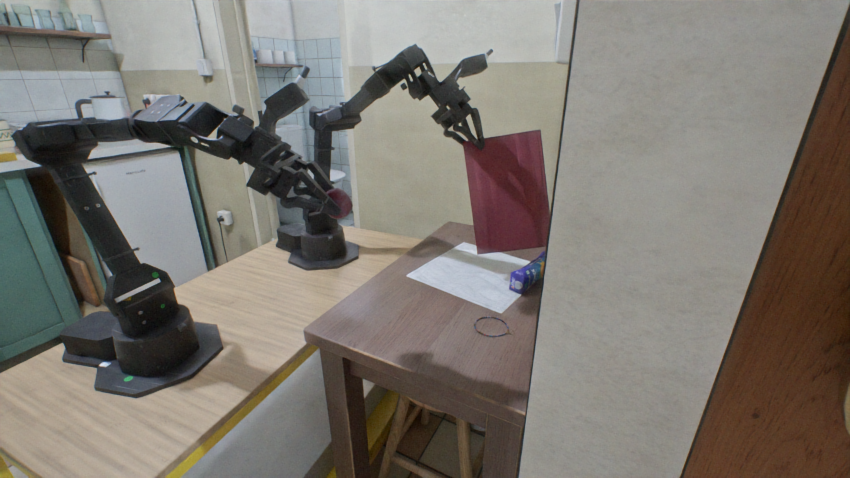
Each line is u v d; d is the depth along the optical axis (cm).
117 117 198.1
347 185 363.9
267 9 308.1
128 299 68.8
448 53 133.8
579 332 37.6
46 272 169.8
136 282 69.2
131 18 207.1
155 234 207.8
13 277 161.2
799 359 39.3
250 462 103.2
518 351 70.0
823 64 23.8
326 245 111.0
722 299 30.8
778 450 43.1
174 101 52.4
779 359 40.1
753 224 28.2
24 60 192.6
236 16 183.5
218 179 218.7
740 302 30.2
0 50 184.9
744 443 44.6
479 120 71.0
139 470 53.8
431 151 149.6
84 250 186.9
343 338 73.8
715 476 47.6
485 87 131.9
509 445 63.4
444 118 75.6
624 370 36.7
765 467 44.4
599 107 30.3
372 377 77.4
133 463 54.7
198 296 96.4
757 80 25.5
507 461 64.8
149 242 205.8
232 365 73.3
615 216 32.4
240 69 190.5
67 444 57.6
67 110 210.4
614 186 31.7
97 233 66.5
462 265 101.7
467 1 125.3
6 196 155.2
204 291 98.7
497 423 63.0
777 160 26.3
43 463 54.8
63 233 192.2
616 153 30.8
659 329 33.9
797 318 38.2
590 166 32.1
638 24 27.4
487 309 82.7
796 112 25.1
